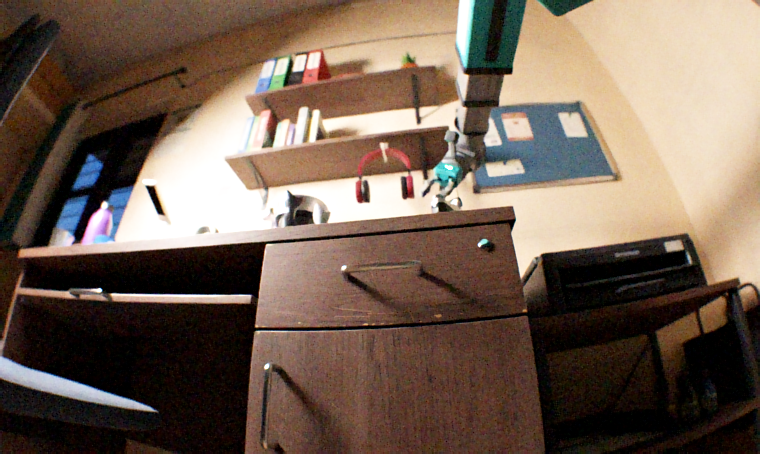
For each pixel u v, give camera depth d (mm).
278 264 513
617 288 572
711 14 663
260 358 440
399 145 1145
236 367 953
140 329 748
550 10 332
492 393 373
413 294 456
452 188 786
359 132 1418
